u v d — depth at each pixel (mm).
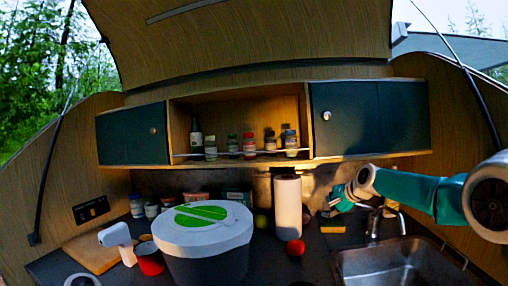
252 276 428
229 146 699
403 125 488
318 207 759
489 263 183
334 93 523
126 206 867
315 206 761
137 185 921
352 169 722
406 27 604
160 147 640
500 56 634
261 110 774
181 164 644
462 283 211
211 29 694
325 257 470
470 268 221
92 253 435
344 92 517
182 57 773
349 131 524
